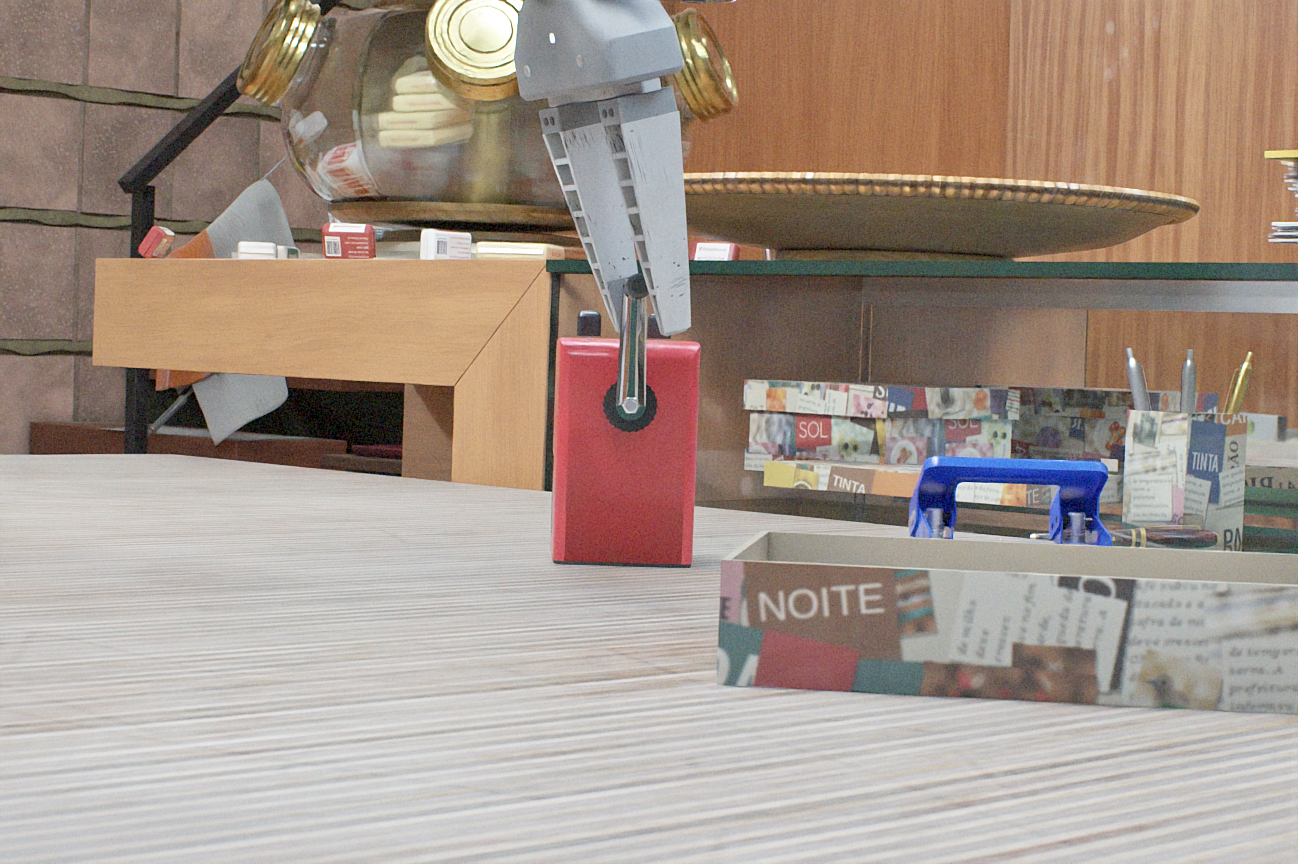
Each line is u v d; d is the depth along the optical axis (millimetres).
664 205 1207
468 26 2177
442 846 565
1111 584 833
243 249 2379
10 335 6063
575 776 663
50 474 1881
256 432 6548
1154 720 802
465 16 2180
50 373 6149
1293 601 825
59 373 6168
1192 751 740
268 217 5511
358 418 6788
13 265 6059
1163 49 3274
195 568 1194
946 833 602
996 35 3516
